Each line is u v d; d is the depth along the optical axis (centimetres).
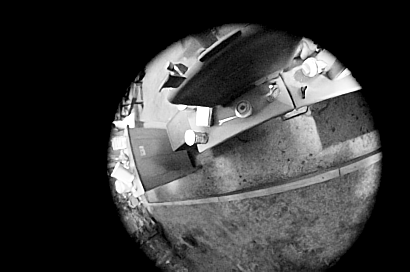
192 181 175.0
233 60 15.0
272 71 25.5
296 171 107.4
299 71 29.1
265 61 18.8
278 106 35.9
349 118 73.0
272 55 16.8
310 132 93.1
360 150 74.5
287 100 34.1
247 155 124.4
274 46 13.5
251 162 124.7
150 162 82.5
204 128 50.4
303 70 25.5
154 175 83.0
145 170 75.5
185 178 181.4
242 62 16.7
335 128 82.0
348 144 79.5
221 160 139.9
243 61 16.4
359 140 73.0
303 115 91.6
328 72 23.9
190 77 14.2
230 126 45.0
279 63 21.5
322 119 85.3
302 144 99.0
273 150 111.7
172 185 209.7
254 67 20.4
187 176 176.8
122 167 57.5
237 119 43.0
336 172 82.0
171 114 159.0
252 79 27.3
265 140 112.3
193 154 157.7
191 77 14.3
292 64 29.1
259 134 113.1
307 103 32.1
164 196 247.9
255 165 123.7
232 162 134.3
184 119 73.7
